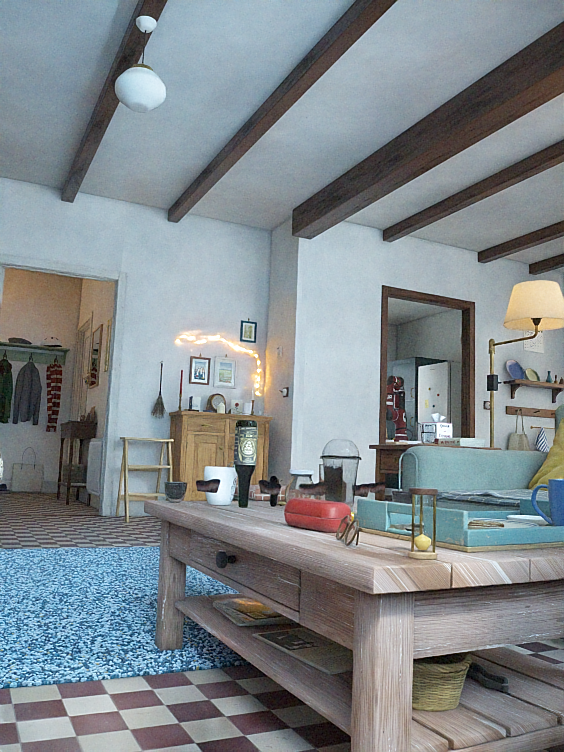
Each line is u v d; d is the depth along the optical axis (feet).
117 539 12.991
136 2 10.336
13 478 24.913
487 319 21.994
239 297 20.140
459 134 12.612
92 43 11.444
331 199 16.880
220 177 16.129
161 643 5.632
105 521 16.268
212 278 19.800
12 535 12.812
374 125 14.004
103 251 18.394
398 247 20.596
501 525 4.009
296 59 11.749
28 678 4.769
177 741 3.878
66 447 26.353
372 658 2.838
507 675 3.956
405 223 19.305
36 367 26.131
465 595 3.091
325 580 3.305
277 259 20.240
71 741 3.797
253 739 3.955
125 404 18.261
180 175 16.929
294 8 10.370
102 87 12.871
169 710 4.364
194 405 18.771
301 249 19.003
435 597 3.011
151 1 9.793
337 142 14.840
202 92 12.959
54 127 14.550
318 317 19.035
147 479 18.331
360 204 16.339
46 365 26.312
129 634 6.108
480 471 8.792
